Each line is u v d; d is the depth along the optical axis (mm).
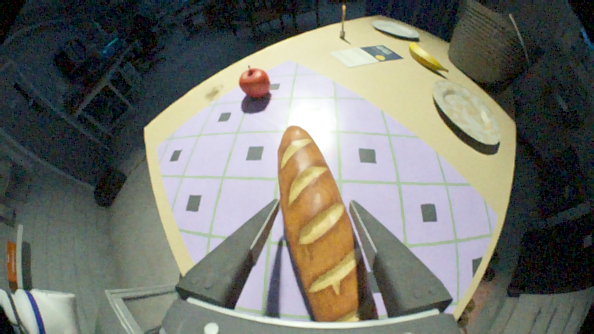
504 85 237
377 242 93
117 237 984
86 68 1373
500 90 261
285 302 162
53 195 527
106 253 863
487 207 169
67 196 686
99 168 1270
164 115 354
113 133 1763
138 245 943
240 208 219
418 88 295
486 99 272
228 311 55
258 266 184
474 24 193
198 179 248
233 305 65
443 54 379
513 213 691
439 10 739
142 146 1436
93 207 965
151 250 921
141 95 2115
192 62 2250
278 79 341
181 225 216
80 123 1111
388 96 288
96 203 1027
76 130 1016
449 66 342
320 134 258
